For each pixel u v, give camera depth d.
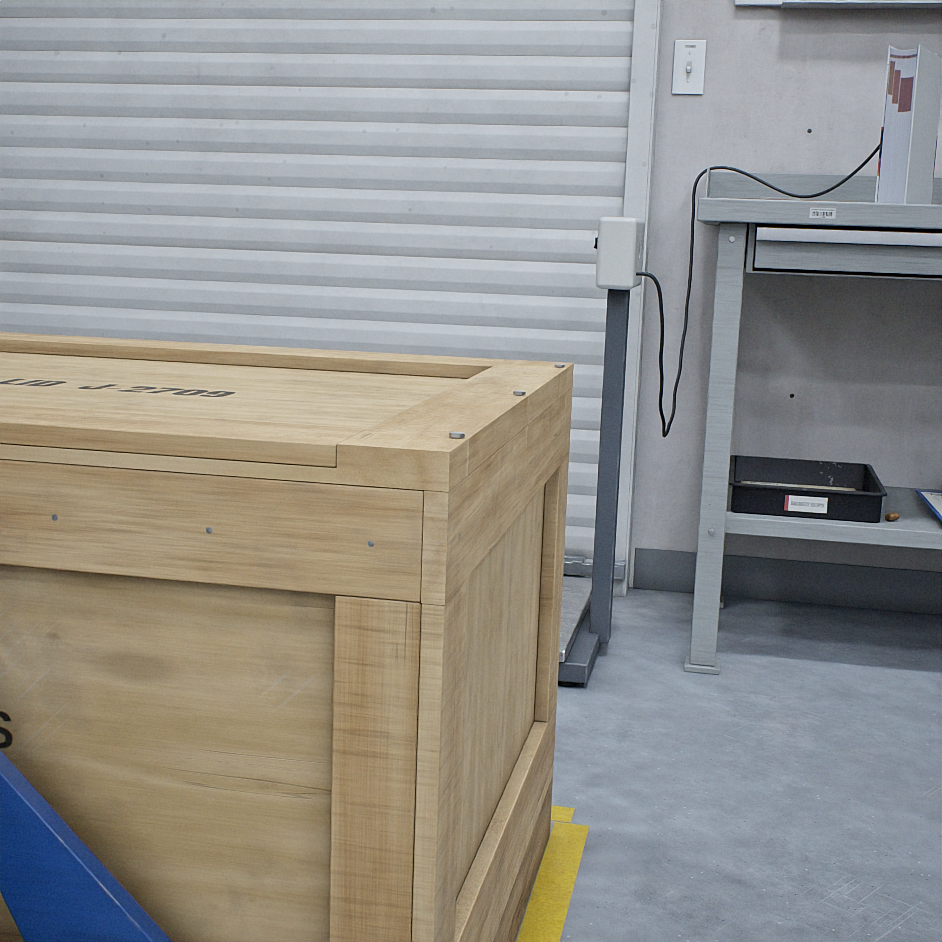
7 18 3.207
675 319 3.054
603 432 2.566
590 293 3.020
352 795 1.072
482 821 1.395
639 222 2.469
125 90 3.165
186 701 1.108
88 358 1.762
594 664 2.604
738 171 2.903
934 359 2.956
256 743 1.102
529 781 1.598
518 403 1.313
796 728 2.300
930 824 1.936
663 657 2.663
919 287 2.937
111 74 3.173
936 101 2.544
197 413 1.294
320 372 1.695
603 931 1.605
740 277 2.441
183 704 1.109
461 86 3.018
